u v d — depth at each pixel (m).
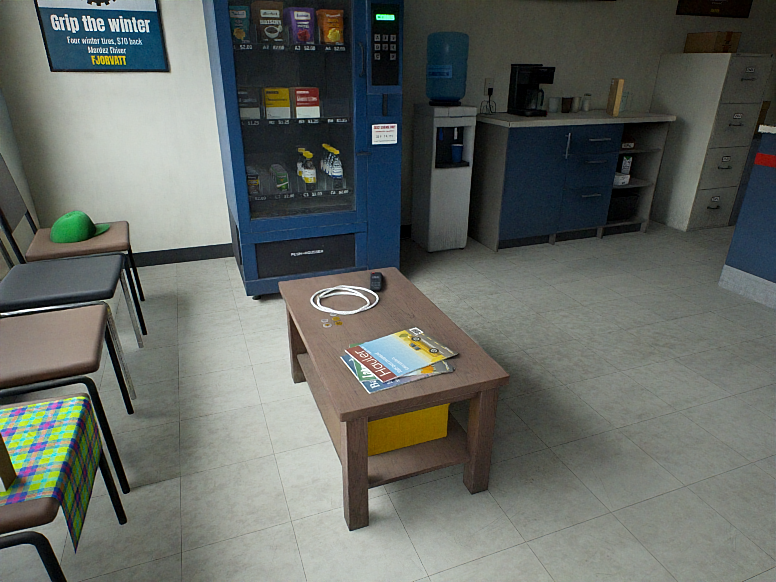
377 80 2.627
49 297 1.835
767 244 2.874
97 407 1.477
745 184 4.226
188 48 3.008
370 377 1.426
